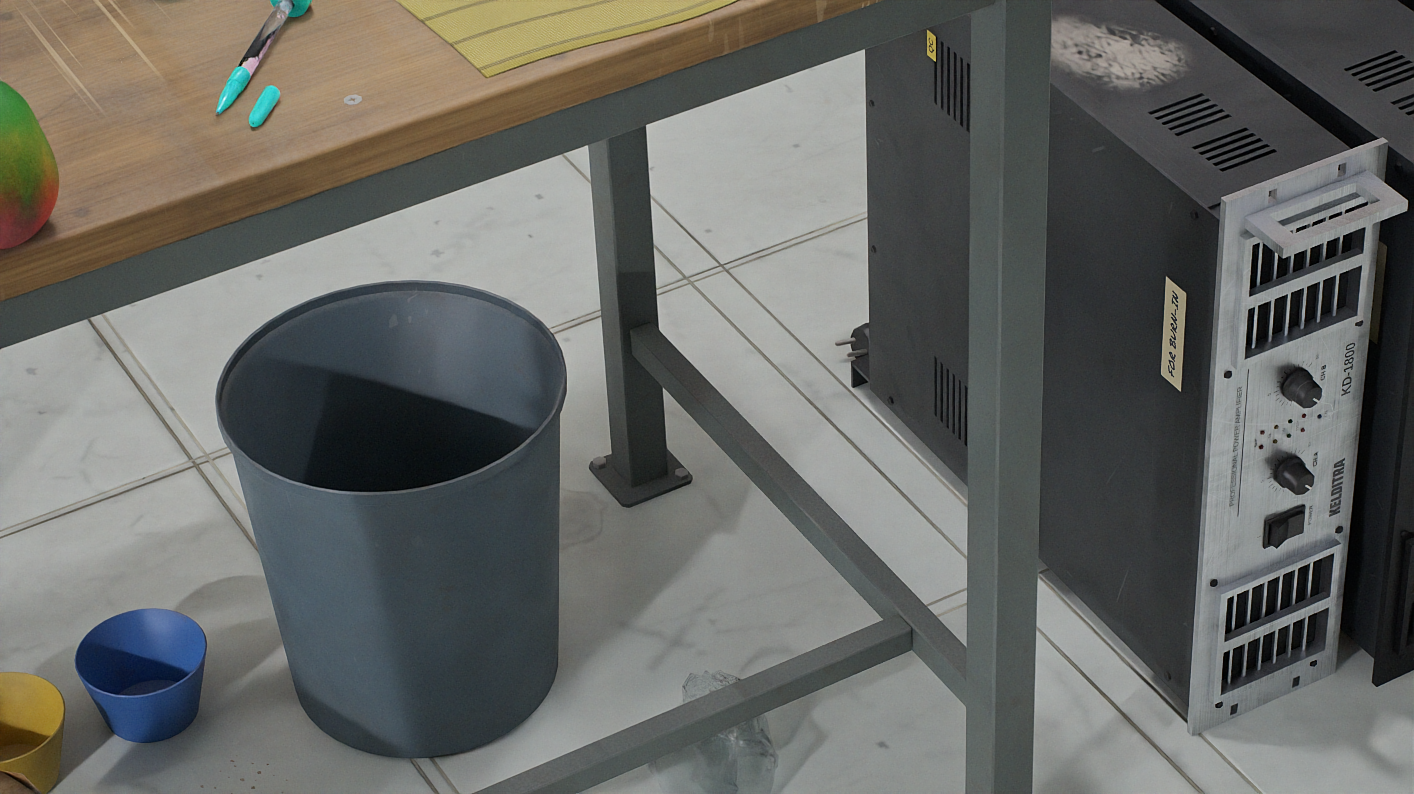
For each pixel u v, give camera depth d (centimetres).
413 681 256.5
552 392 257.6
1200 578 251.4
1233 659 259.7
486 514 247.8
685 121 333.5
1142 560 259.3
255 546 284.2
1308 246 229.9
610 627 274.2
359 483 271.9
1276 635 259.9
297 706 268.2
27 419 299.5
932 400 283.5
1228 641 255.8
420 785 260.5
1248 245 232.5
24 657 274.2
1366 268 240.2
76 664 263.4
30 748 265.2
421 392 268.5
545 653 264.1
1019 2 202.4
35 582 281.7
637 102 192.3
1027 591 232.5
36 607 279.1
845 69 339.9
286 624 259.3
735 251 315.4
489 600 253.6
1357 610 263.9
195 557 283.4
